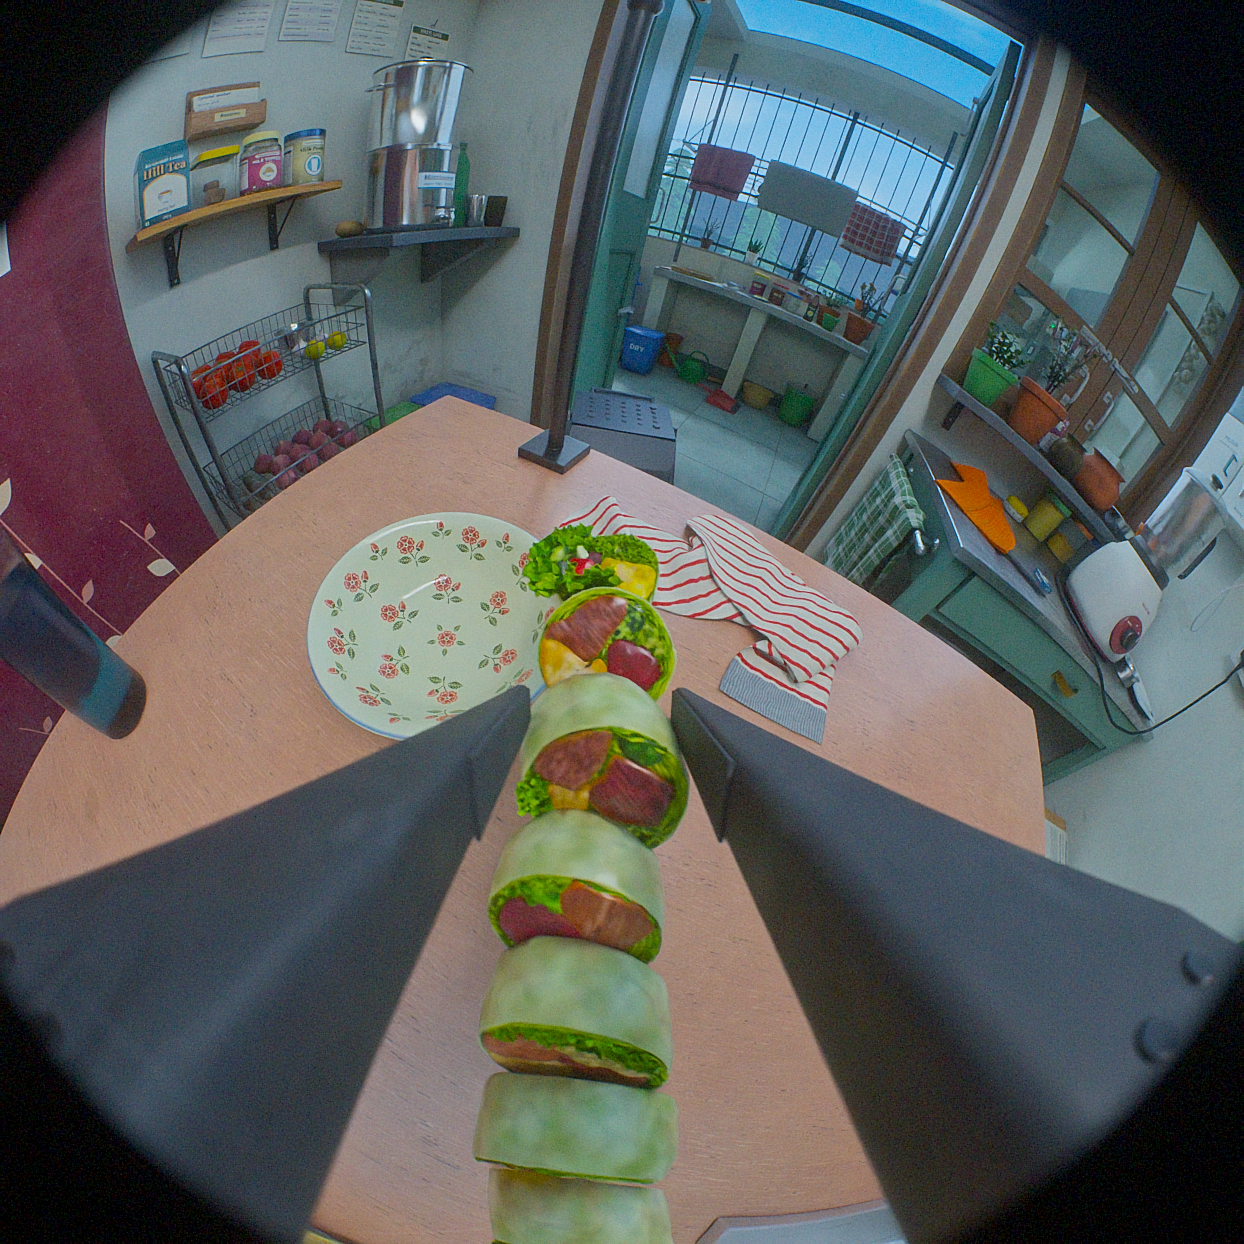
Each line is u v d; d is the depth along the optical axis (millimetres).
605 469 424
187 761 162
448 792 54
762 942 183
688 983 164
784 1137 91
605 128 159
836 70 667
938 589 541
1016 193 246
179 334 395
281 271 531
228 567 254
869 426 850
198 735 175
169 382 435
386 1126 72
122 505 207
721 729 81
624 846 89
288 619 244
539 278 915
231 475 723
